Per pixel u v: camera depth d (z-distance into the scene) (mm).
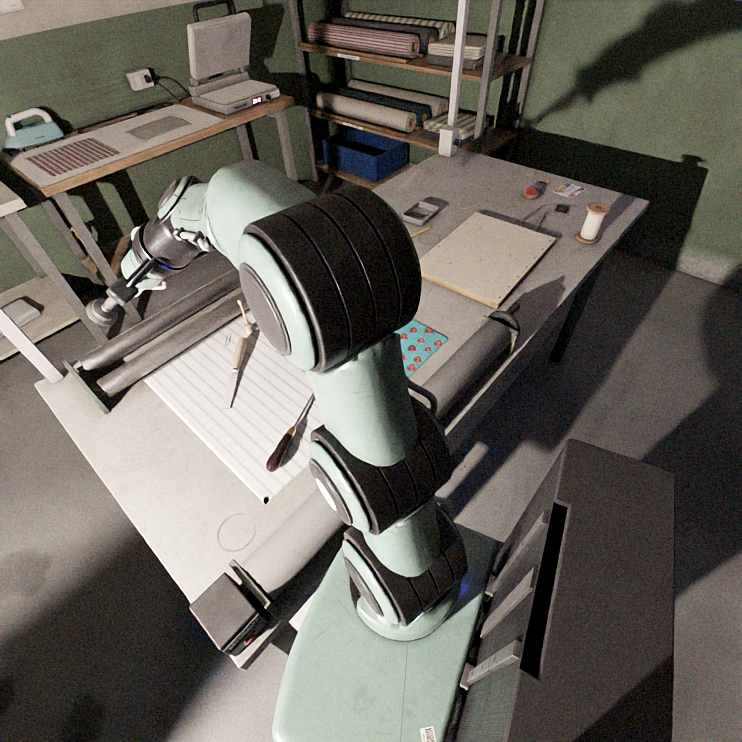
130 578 1547
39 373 2275
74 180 1884
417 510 335
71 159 1995
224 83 2512
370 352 245
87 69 2215
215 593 636
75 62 2165
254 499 825
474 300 1196
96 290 2761
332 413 284
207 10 2498
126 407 994
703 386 2013
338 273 207
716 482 1690
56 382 1058
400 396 279
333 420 291
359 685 450
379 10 2944
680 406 1943
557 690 258
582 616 284
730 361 2109
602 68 2290
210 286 1198
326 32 2801
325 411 297
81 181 1906
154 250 486
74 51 2141
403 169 3446
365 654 468
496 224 1426
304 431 926
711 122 2119
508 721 251
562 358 2175
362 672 457
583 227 1353
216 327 1128
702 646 1328
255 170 280
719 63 1975
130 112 2446
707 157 2209
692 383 2028
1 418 2078
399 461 300
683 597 1423
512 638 320
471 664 493
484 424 1929
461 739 389
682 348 2183
